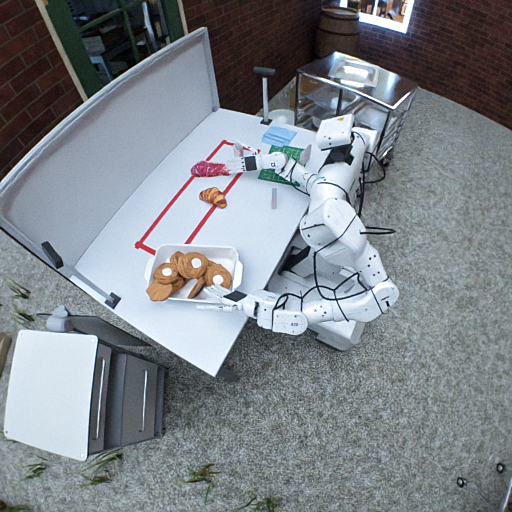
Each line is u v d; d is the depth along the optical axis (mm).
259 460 1394
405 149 2494
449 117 2801
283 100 2947
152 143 1374
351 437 1419
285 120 2709
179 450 1432
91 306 1891
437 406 1441
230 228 1258
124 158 1245
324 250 794
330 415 1491
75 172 1020
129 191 1380
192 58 1302
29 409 767
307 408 1521
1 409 1507
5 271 2090
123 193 1345
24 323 1761
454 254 1922
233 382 1618
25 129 937
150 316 1084
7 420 740
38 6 663
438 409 1431
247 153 1487
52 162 896
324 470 1341
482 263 1871
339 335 1366
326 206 681
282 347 1703
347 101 1970
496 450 1231
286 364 1652
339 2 2687
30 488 1245
